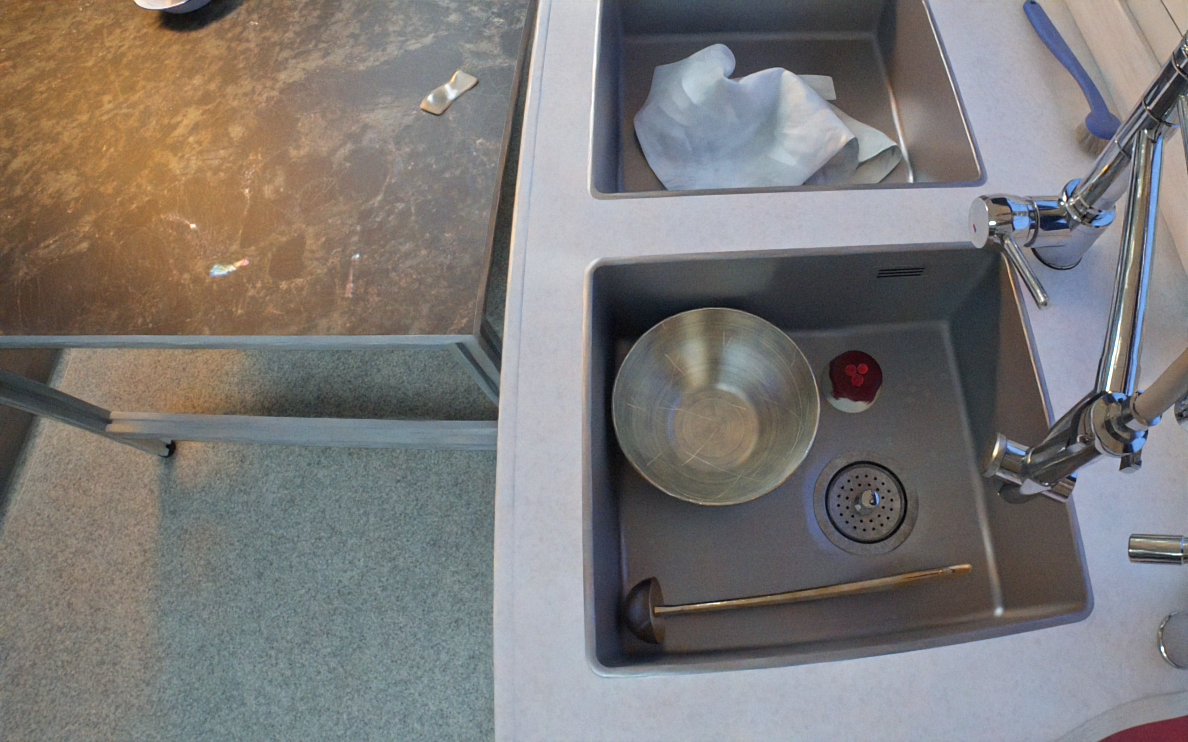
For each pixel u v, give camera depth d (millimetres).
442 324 772
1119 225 676
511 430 549
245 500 1349
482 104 924
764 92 867
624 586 655
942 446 739
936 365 782
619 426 654
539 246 631
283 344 803
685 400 750
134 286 769
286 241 811
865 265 666
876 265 668
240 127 894
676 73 908
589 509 525
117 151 868
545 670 468
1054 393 588
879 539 703
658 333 700
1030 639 492
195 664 1183
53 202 822
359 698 1189
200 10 1010
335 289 785
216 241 806
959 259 670
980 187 686
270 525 1330
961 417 753
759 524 694
